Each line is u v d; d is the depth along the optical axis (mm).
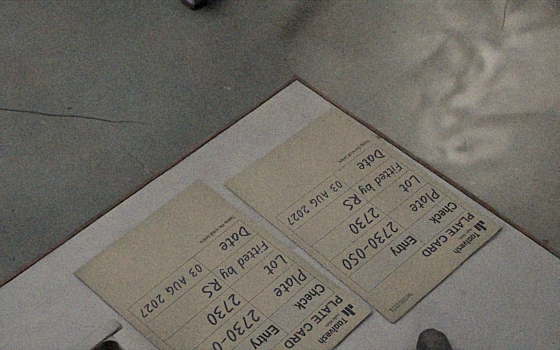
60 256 638
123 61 1999
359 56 2029
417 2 2147
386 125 1904
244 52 2027
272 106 732
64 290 621
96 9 2101
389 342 603
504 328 612
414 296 625
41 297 617
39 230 1716
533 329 612
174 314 611
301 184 683
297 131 716
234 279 630
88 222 656
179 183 681
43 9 2096
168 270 633
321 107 733
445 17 2117
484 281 635
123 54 2013
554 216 1769
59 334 601
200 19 2090
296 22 2092
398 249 649
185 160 695
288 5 2128
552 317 619
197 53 2021
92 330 603
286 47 2040
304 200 673
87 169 1810
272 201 672
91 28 2061
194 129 1882
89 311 612
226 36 2057
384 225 661
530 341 607
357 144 708
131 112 1907
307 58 2020
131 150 1843
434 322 614
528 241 657
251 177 685
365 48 2045
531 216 1768
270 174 688
